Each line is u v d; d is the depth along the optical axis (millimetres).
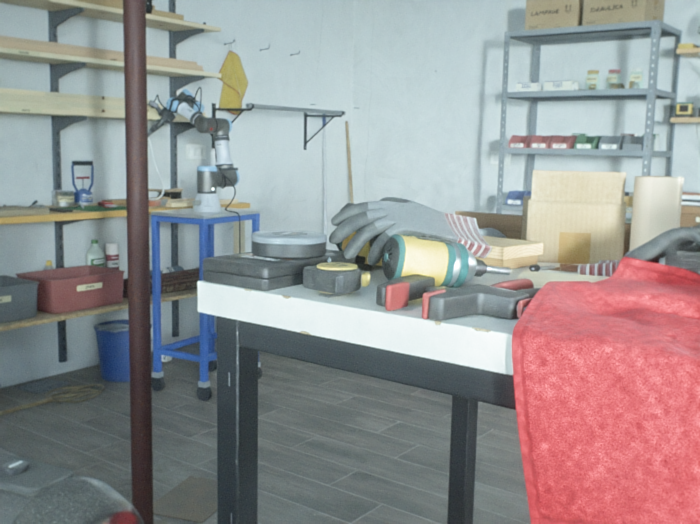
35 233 3765
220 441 1045
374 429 3255
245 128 4810
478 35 4993
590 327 748
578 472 725
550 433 737
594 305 844
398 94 5389
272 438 3131
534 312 794
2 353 3692
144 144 2049
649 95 3993
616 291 849
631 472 697
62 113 3527
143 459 2156
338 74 5477
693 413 657
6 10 3543
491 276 1108
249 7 4736
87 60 3601
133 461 2159
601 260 1155
